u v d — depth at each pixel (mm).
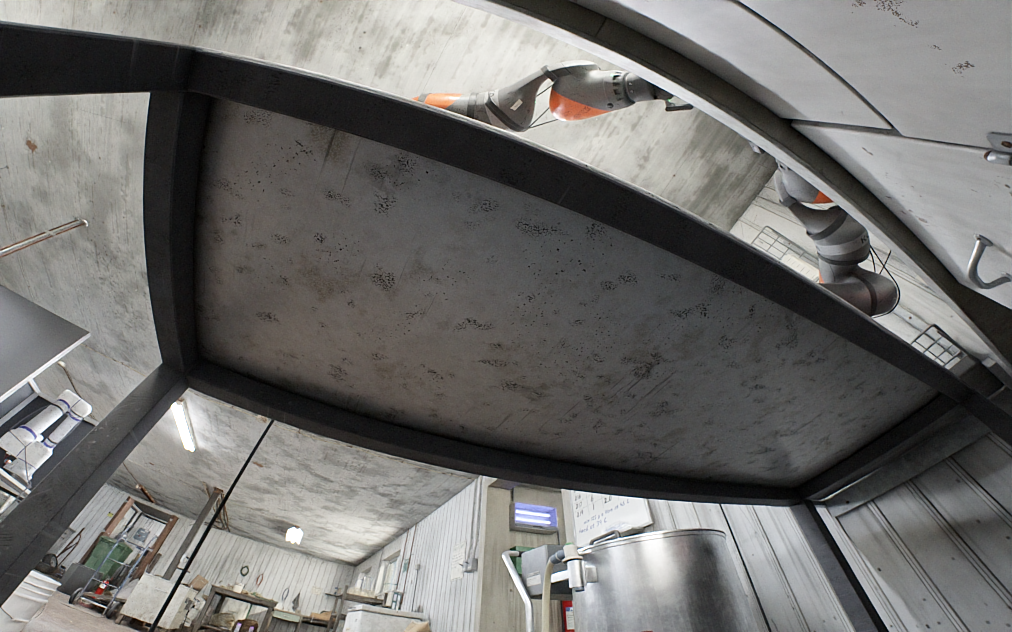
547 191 235
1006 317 364
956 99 94
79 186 1709
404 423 443
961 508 443
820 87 166
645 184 1622
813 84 168
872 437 468
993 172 115
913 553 475
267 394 405
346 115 211
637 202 235
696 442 452
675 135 1476
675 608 547
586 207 240
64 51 106
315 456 3231
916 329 723
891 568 495
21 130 1473
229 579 5106
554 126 1502
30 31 87
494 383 389
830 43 118
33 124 1458
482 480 3128
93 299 2263
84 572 2634
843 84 147
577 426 430
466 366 376
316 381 408
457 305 333
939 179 164
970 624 313
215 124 245
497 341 355
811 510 516
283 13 1227
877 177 238
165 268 286
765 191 1549
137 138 1549
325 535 4991
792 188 687
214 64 189
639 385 384
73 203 1780
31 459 1520
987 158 104
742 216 1660
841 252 681
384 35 1299
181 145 228
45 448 1632
